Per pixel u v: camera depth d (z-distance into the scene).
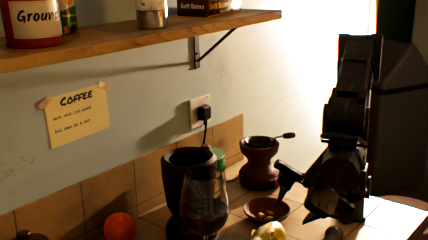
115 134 1.139
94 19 1.041
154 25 0.956
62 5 0.881
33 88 0.961
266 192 1.338
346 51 0.988
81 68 1.037
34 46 0.772
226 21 1.061
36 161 0.995
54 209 1.040
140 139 1.204
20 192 0.981
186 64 1.285
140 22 0.962
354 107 0.839
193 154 1.135
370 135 2.781
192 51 1.294
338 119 0.845
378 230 1.148
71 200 1.069
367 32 2.132
